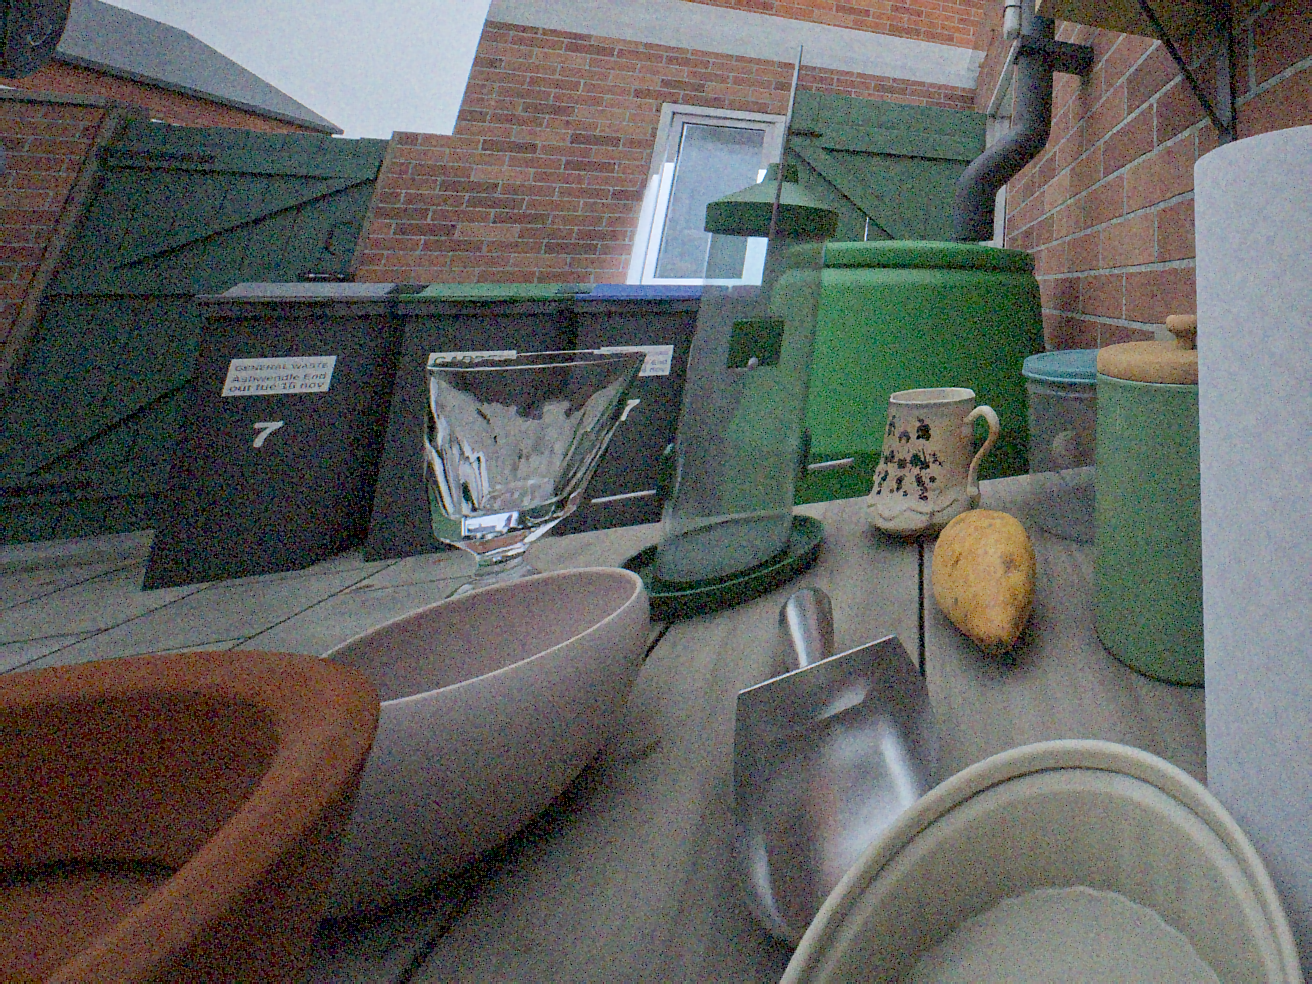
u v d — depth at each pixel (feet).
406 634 0.640
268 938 0.183
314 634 5.221
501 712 0.533
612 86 9.871
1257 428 0.538
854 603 1.004
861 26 11.829
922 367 2.348
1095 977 0.437
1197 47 1.984
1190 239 1.912
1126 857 0.500
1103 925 0.473
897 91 11.853
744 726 0.643
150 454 7.213
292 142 8.262
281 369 6.564
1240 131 1.661
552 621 0.730
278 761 0.217
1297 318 0.527
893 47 12.014
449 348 7.128
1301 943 0.439
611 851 0.560
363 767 0.226
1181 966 0.444
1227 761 0.527
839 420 2.206
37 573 6.340
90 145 7.452
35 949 0.227
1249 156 0.595
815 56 11.340
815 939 0.376
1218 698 0.553
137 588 6.022
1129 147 2.575
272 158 8.103
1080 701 0.765
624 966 0.465
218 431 6.314
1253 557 0.523
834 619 0.955
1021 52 3.207
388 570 6.414
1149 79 2.405
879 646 0.755
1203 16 1.933
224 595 5.890
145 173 7.652
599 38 9.934
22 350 6.960
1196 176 0.712
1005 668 0.832
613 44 9.999
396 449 6.823
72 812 0.247
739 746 0.604
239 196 7.951
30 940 0.229
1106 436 0.941
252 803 0.197
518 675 0.550
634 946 0.479
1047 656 0.859
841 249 2.474
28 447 6.864
